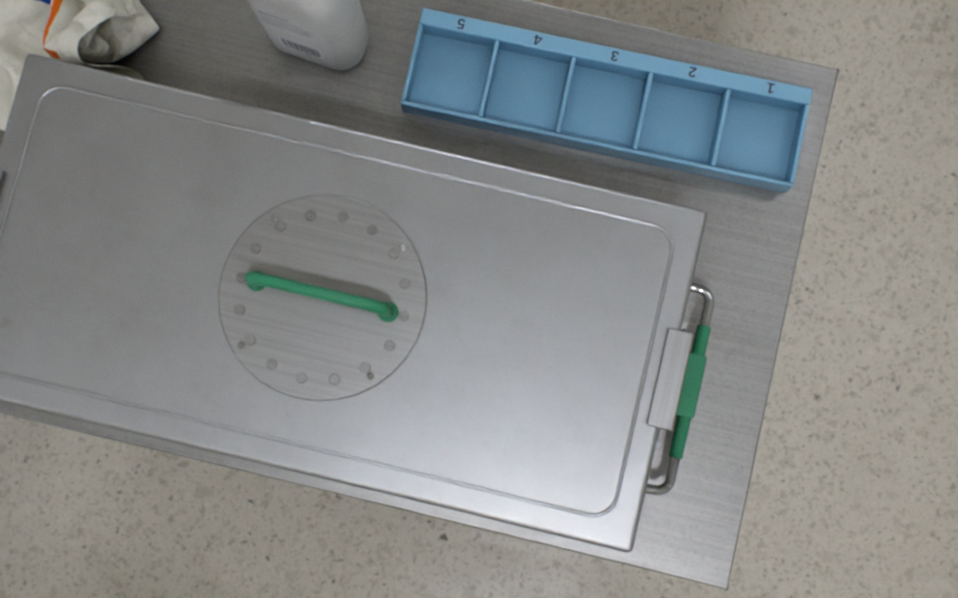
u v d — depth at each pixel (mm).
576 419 852
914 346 1842
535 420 852
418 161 875
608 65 993
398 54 1019
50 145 880
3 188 876
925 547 1807
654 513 971
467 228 869
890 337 1844
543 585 1806
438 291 864
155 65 1020
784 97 982
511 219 869
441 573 1810
